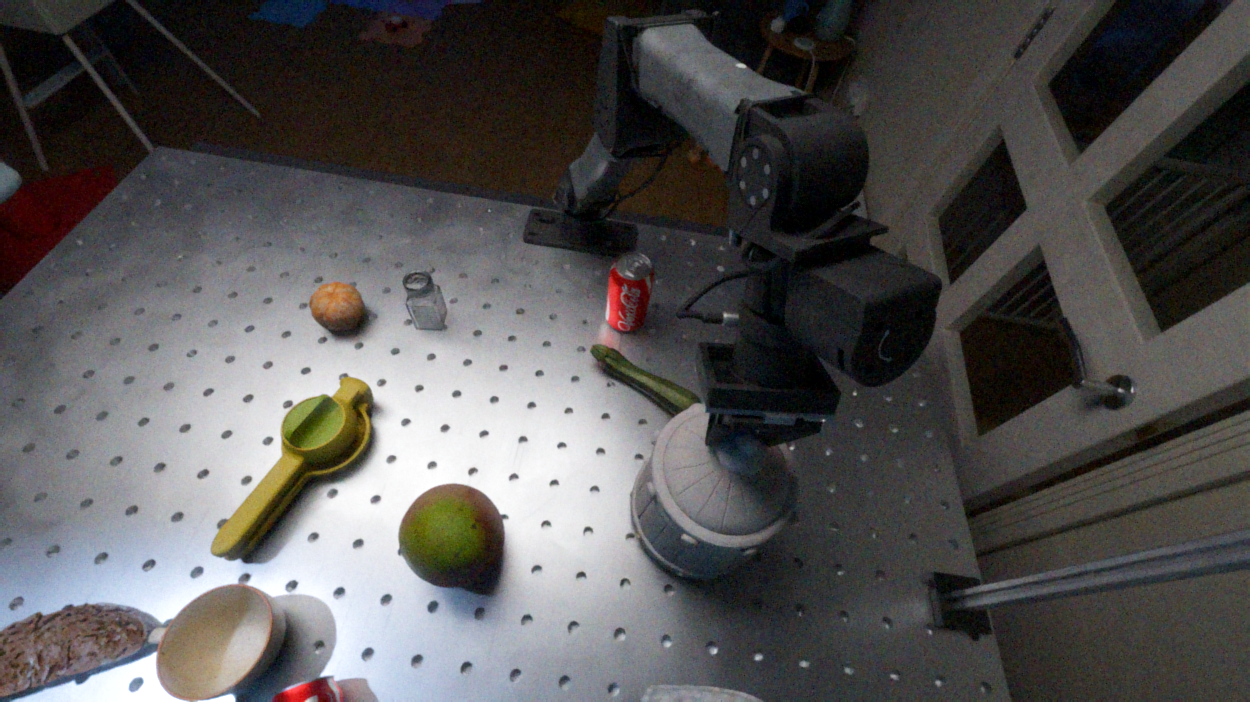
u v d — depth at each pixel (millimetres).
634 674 536
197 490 591
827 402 379
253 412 648
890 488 678
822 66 2567
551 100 2596
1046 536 880
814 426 390
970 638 588
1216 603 630
